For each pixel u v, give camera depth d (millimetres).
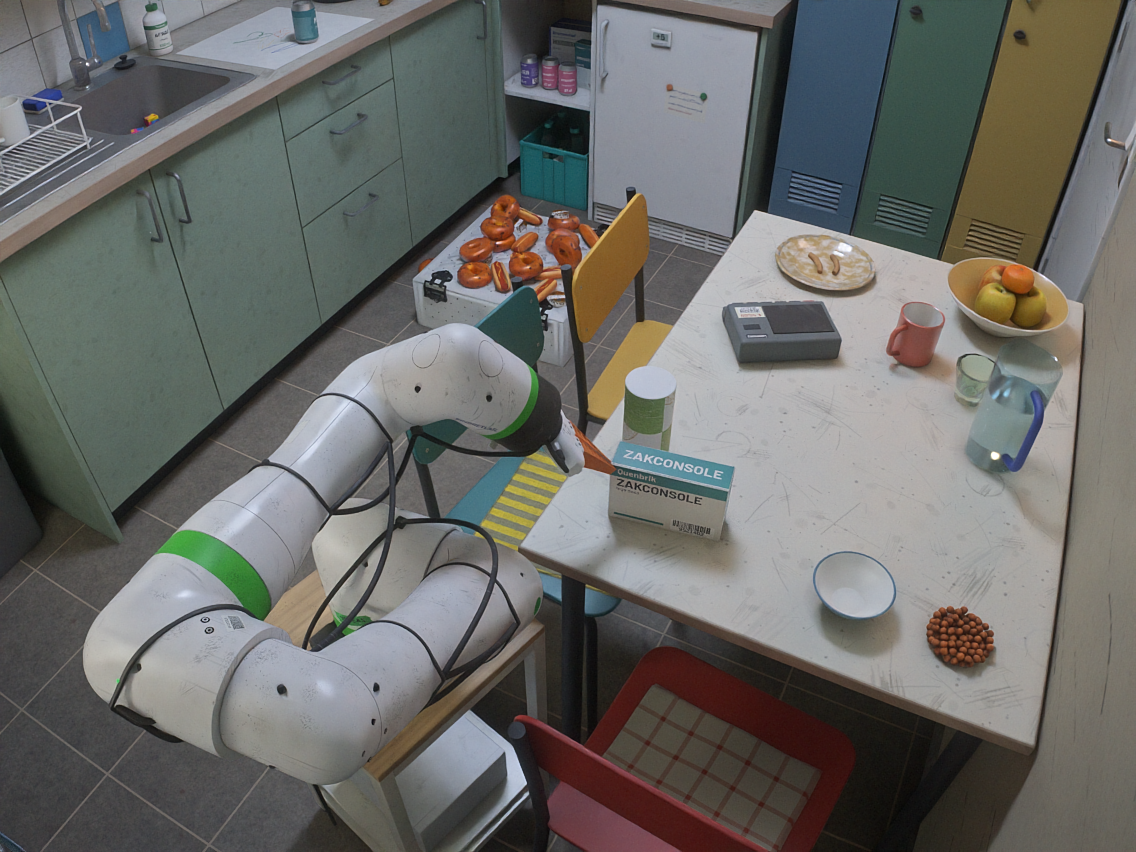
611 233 1835
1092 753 861
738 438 1465
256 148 2231
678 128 2962
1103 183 2009
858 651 1165
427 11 2633
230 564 812
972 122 2616
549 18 3427
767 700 1429
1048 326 1624
